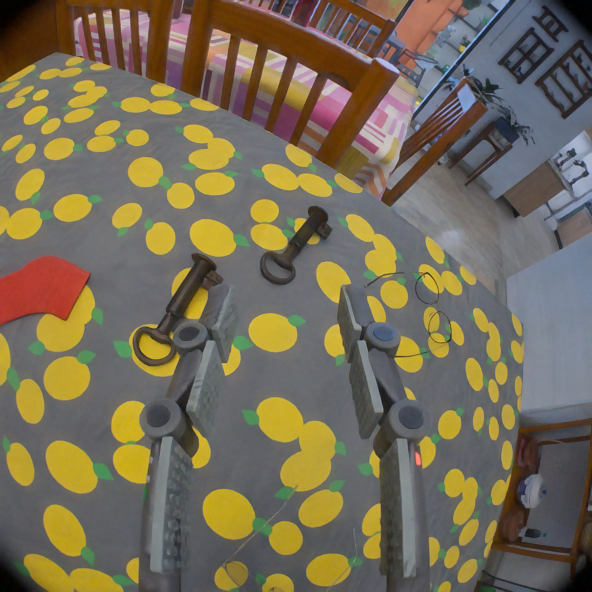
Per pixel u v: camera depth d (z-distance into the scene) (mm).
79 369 255
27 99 330
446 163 2644
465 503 361
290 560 251
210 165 424
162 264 338
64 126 347
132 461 242
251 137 484
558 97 1494
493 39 1445
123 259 320
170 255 346
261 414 316
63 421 226
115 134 380
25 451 191
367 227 497
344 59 401
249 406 315
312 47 401
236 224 399
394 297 458
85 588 145
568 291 1336
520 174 2420
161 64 522
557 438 1286
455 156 2702
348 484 316
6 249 253
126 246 327
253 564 236
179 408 86
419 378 418
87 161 344
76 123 358
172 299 308
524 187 2619
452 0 1961
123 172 362
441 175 2447
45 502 177
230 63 496
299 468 305
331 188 503
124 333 291
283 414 325
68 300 270
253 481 281
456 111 878
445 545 317
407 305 463
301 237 403
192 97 478
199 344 110
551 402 1133
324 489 304
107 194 340
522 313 1693
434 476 362
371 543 289
